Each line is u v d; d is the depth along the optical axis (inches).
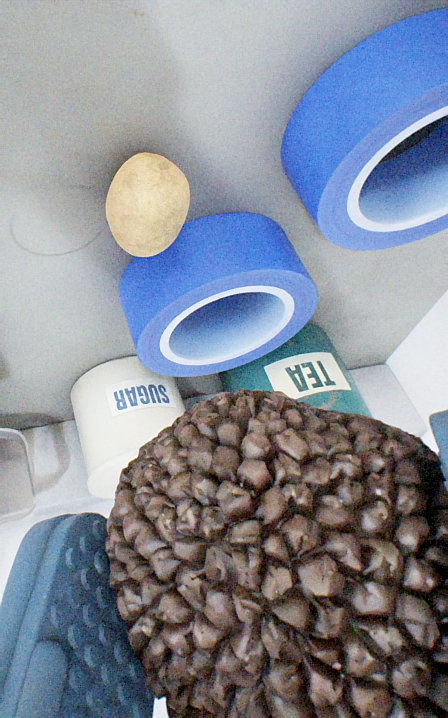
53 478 20.28
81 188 12.84
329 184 11.67
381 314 20.42
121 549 3.36
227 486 2.97
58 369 18.64
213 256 13.74
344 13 10.94
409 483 3.08
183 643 2.96
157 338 14.85
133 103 11.42
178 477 3.26
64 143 11.79
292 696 2.67
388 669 2.68
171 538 3.15
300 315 15.49
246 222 14.40
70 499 19.88
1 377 18.26
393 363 24.66
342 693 2.72
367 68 11.19
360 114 11.01
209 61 11.07
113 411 17.80
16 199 12.67
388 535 2.93
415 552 2.86
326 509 2.91
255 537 2.84
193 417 3.58
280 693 2.70
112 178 12.81
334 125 11.43
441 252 18.11
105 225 13.92
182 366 16.30
